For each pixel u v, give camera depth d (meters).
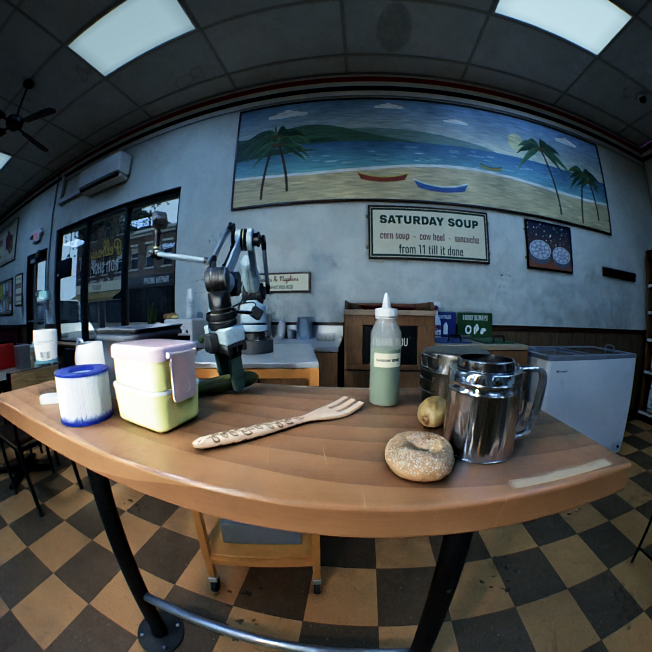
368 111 2.094
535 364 1.617
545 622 0.531
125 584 0.730
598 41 0.819
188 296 2.150
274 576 0.977
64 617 0.431
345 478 0.272
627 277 1.846
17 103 1.103
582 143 1.808
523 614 0.610
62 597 0.507
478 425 0.278
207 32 1.420
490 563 0.931
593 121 1.733
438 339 1.866
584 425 1.438
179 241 2.398
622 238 1.838
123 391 0.349
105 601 0.604
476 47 1.486
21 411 0.299
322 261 2.257
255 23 1.428
